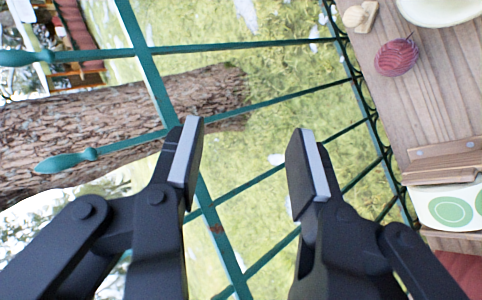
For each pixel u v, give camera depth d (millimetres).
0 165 1028
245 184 550
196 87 1615
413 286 58
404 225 69
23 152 1057
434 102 327
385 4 333
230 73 1776
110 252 69
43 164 348
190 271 6156
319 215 71
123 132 1325
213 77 1700
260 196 2246
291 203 94
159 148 1579
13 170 1060
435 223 283
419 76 330
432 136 342
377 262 69
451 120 319
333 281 51
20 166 1068
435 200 272
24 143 1057
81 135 1194
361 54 379
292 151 100
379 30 349
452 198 260
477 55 280
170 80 1608
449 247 375
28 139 1066
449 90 310
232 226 2841
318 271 58
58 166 357
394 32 335
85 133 1206
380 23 345
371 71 376
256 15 1538
